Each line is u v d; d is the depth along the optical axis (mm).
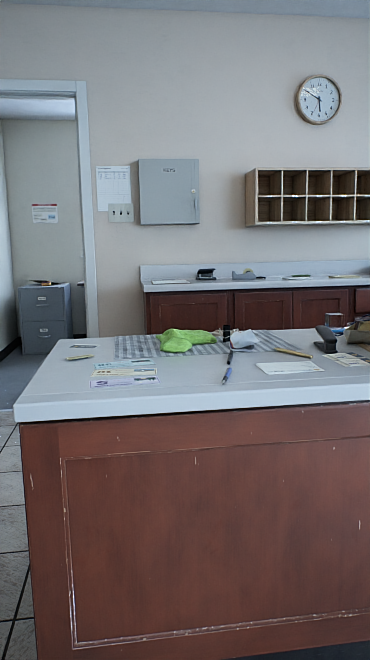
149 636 1078
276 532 1083
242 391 993
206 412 1016
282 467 1061
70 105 4812
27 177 5370
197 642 1092
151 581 1062
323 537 1101
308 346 1427
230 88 3071
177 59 3003
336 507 1093
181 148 3089
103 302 3175
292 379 1071
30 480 983
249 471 1052
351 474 1085
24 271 5521
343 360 1226
